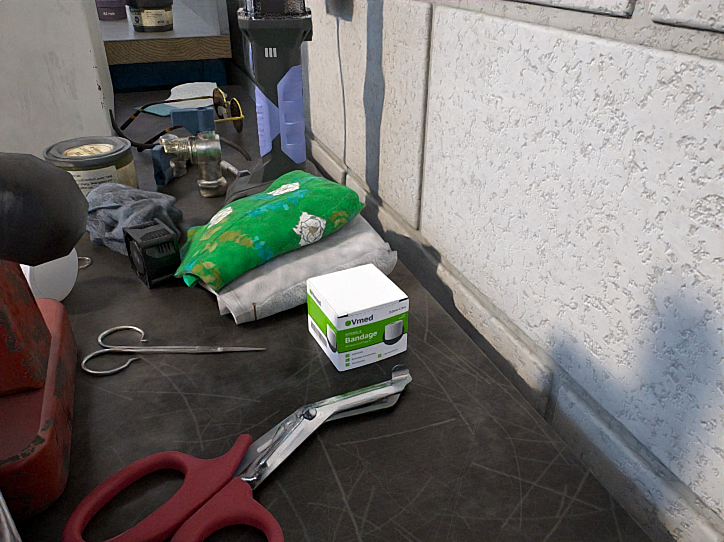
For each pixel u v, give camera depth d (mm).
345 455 304
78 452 305
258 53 497
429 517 272
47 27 601
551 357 365
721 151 232
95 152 576
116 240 495
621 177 284
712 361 253
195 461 289
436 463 300
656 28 256
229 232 424
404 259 561
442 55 425
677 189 255
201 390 348
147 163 699
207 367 366
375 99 559
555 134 324
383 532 265
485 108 385
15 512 261
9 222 163
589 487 287
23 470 255
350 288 369
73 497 281
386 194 575
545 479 291
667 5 244
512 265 387
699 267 251
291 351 381
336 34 629
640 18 263
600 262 308
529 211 359
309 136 815
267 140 535
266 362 371
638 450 312
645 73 260
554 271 346
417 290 448
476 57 384
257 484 280
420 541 261
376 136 573
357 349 359
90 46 623
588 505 278
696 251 251
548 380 375
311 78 746
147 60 1062
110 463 299
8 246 167
